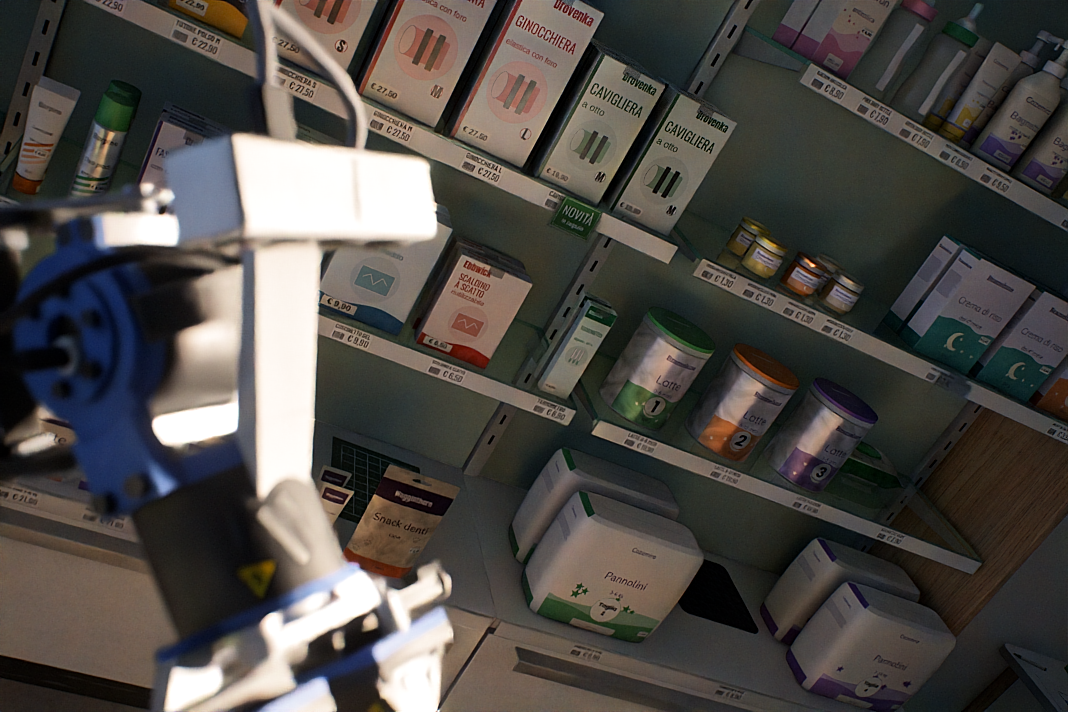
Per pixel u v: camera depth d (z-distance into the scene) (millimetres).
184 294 305
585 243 1834
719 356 2000
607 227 1500
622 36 1658
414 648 340
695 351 1664
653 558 1698
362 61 1413
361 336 1529
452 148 1405
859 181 1855
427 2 1327
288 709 287
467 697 1763
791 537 2272
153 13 1262
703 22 1666
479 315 1565
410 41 1348
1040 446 1998
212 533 302
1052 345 1769
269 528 306
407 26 1338
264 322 300
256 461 306
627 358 1714
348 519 1709
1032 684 2399
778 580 2089
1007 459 2057
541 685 1776
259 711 287
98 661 1599
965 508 2109
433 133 1396
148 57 1565
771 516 2232
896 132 1538
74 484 1467
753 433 1767
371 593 332
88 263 288
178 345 308
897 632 1889
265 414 305
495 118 1418
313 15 1314
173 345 307
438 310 1551
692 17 1660
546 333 1897
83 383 304
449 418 1978
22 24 1515
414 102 1390
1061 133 1613
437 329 1567
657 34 1665
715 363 2007
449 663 1716
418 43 1351
